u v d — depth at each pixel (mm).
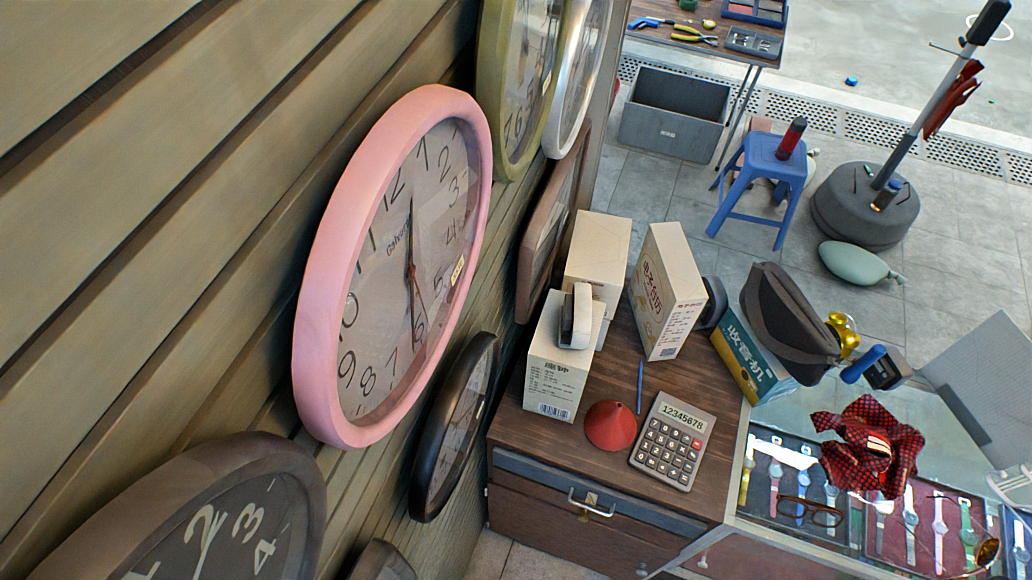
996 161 3287
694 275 1193
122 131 227
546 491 1398
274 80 304
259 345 367
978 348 1218
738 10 2727
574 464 1233
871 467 1190
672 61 3729
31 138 203
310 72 332
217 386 347
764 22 2683
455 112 425
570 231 1524
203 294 314
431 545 1187
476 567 1992
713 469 1235
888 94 3612
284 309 382
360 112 404
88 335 241
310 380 357
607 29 982
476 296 895
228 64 270
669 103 3353
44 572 213
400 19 409
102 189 227
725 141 3300
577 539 1667
